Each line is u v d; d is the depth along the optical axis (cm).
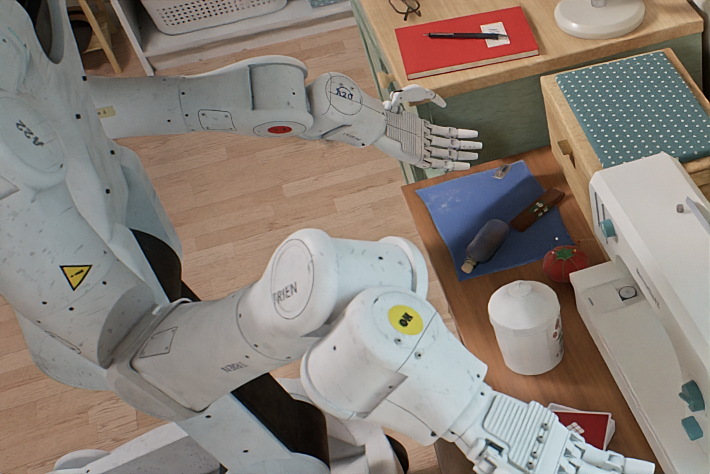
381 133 152.0
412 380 77.8
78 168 112.4
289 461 154.2
